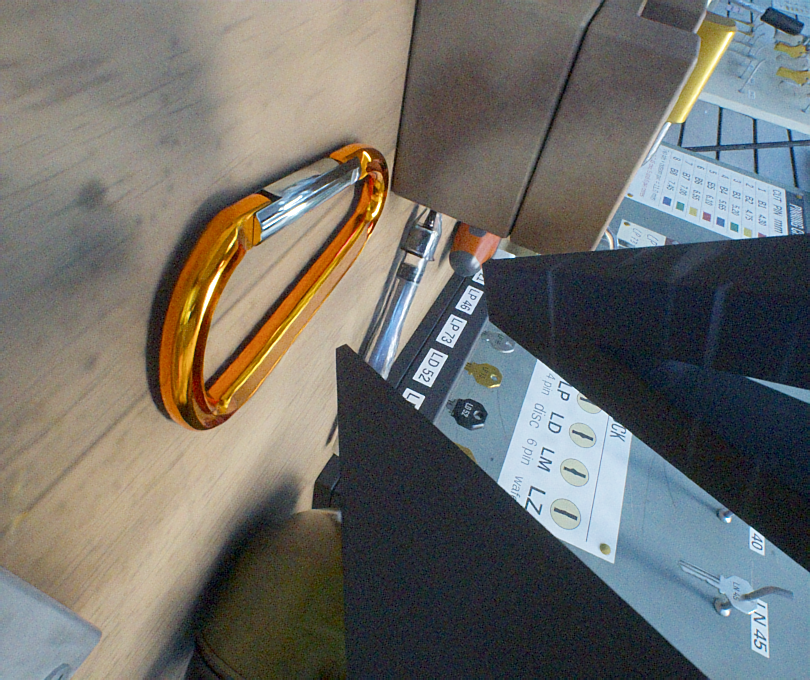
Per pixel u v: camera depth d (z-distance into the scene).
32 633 0.071
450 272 0.348
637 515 0.427
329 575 0.139
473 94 0.128
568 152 0.127
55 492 0.075
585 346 0.065
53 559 0.081
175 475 0.107
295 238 0.113
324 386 0.182
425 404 0.273
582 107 0.119
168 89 0.064
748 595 0.363
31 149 0.051
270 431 0.150
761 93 0.979
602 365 0.065
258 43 0.075
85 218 0.060
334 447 0.219
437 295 0.337
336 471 0.235
